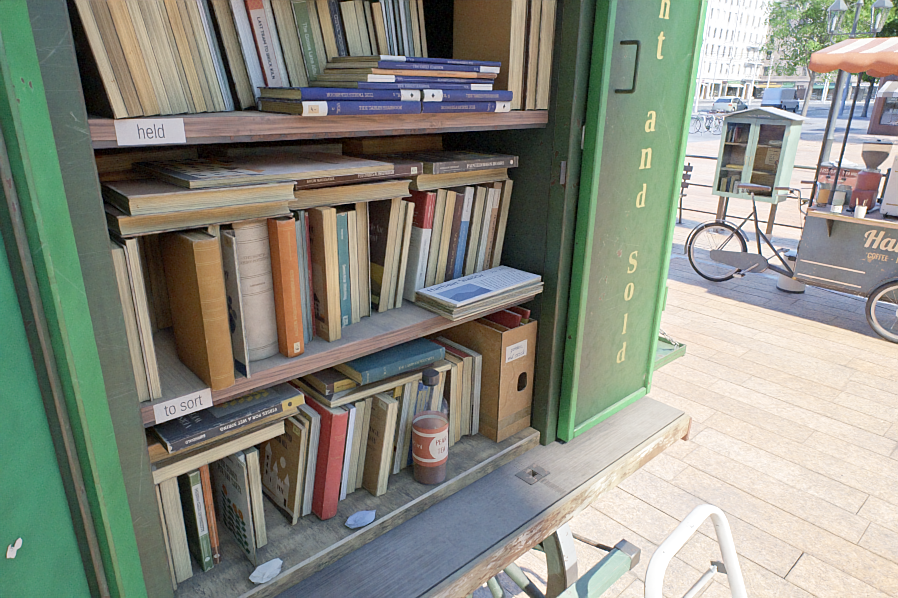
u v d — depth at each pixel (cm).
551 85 106.4
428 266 108.0
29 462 50.7
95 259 59.6
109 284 61.0
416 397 111.0
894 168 441.8
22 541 49.8
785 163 714.4
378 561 96.2
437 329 103.9
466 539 101.3
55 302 50.7
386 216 99.8
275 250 81.2
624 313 130.5
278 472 101.0
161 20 66.6
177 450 76.6
